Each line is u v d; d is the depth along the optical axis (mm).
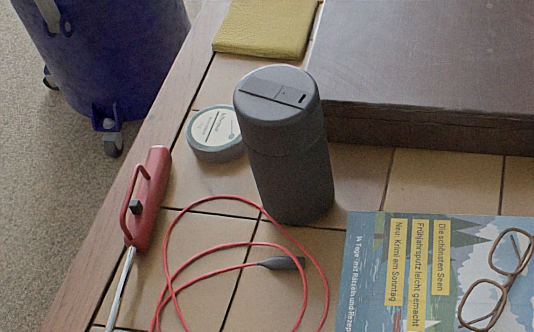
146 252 732
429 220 750
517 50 810
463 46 814
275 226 752
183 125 843
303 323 686
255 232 754
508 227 745
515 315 685
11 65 1651
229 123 806
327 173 716
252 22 927
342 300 694
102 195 1432
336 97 765
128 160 803
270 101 633
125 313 691
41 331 679
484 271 713
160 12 1351
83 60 1334
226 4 964
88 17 1260
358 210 765
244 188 782
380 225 746
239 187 782
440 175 794
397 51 808
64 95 1470
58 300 699
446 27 833
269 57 902
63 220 1395
